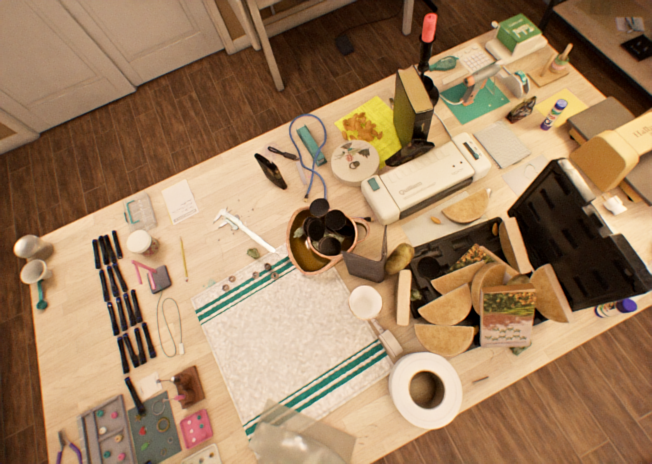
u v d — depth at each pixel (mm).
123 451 882
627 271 634
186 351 964
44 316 1043
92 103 2505
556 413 1579
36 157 2444
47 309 1050
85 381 960
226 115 2418
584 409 1575
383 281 984
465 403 852
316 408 875
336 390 887
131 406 924
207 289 1020
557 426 1560
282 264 1027
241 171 1167
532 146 1098
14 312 2021
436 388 861
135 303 1016
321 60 2526
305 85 2450
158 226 1120
